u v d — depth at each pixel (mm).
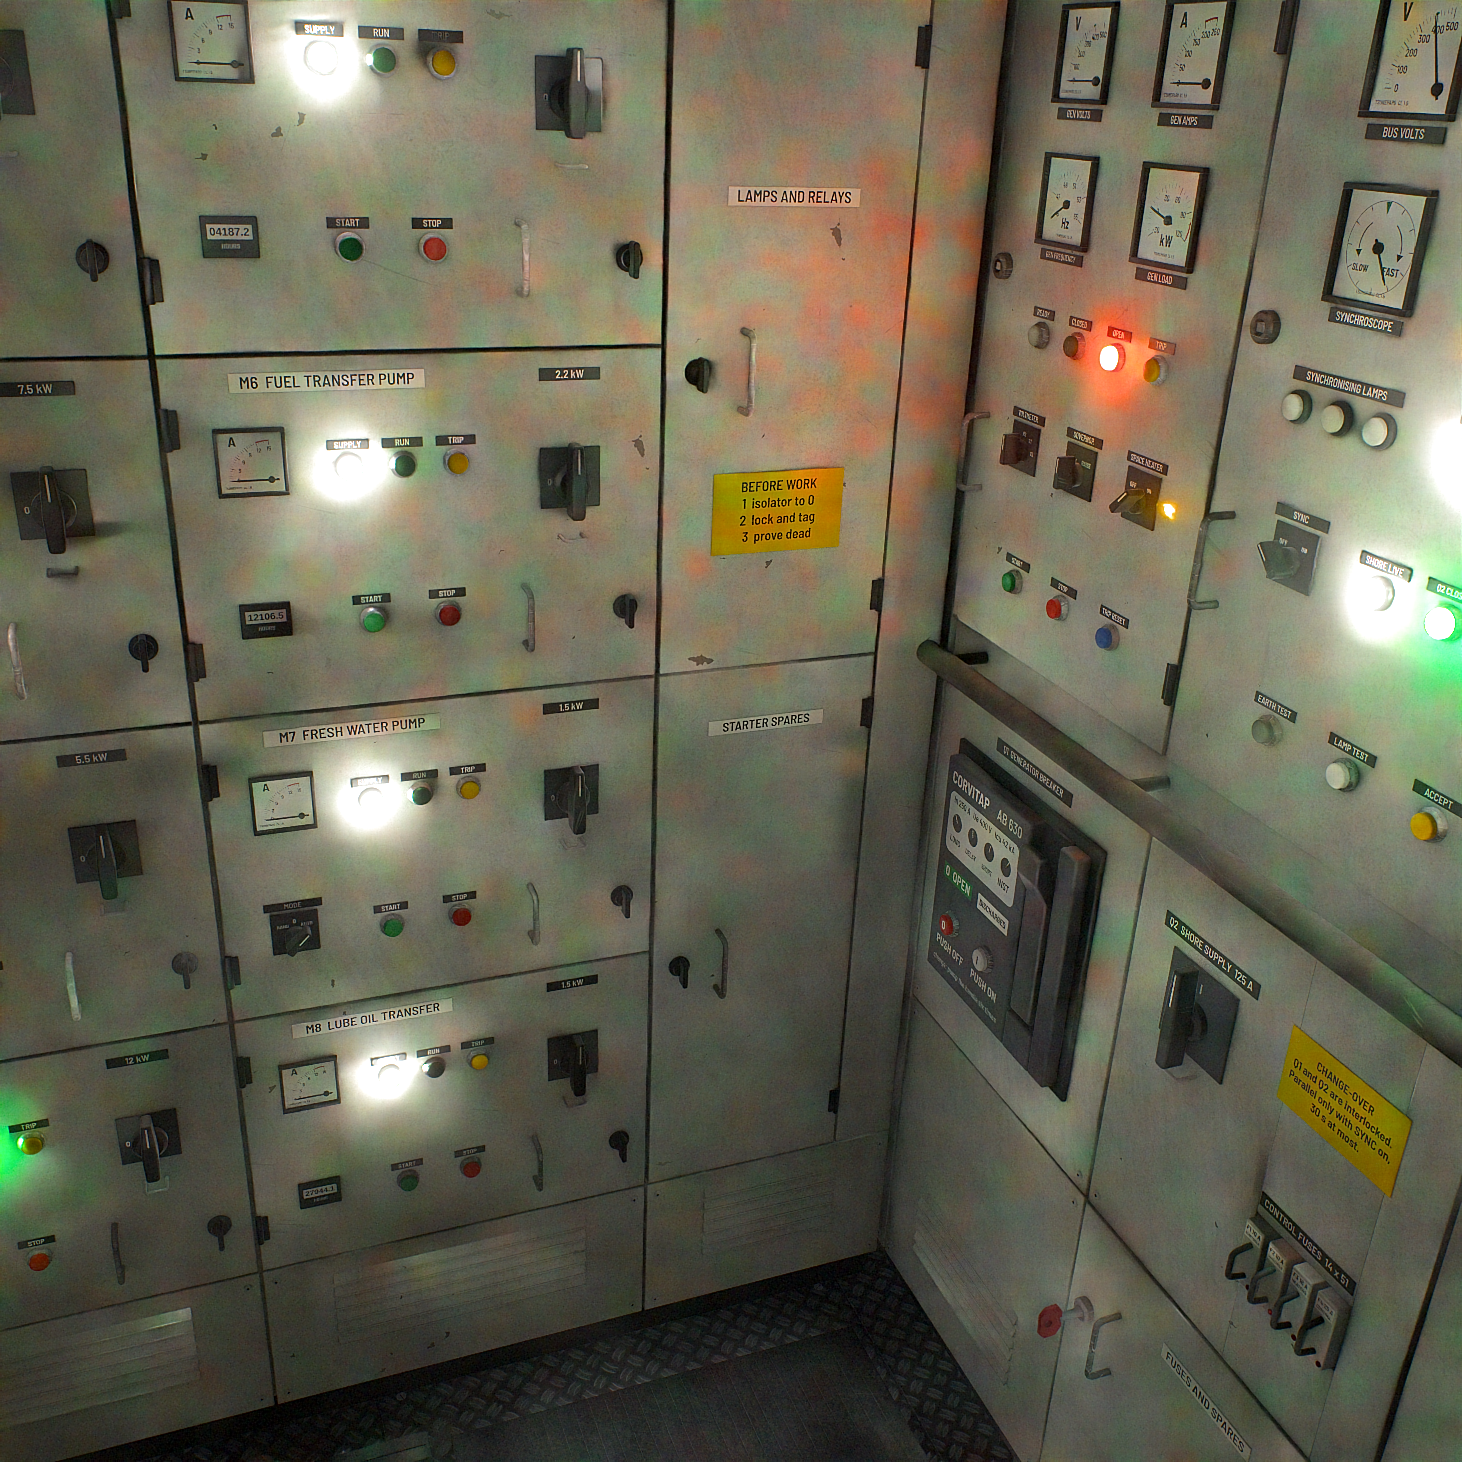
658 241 1591
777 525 1778
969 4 1613
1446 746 1184
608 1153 2078
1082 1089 1756
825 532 1805
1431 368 1156
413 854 1780
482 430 1604
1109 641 1583
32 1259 1798
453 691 1714
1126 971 1648
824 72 1583
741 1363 2242
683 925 1966
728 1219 2215
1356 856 1291
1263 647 1372
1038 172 1628
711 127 1563
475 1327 2120
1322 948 1247
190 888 1694
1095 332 1562
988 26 1630
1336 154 1223
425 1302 2068
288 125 1419
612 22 1487
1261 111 1298
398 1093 1909
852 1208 2304
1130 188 1481
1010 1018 1840
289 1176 1900
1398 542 1207
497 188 1510
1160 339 1463
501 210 1520
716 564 1771
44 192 1368
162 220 1413
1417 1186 1269
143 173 1391
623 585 1738
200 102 1385
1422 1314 1286
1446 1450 1272
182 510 1525
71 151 1363
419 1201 1991
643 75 1518
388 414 1562
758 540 1777
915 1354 2278
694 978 2009
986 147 1685
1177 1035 1517
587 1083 2014
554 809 1821
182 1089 1794
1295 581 1319
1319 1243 1394
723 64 1542
